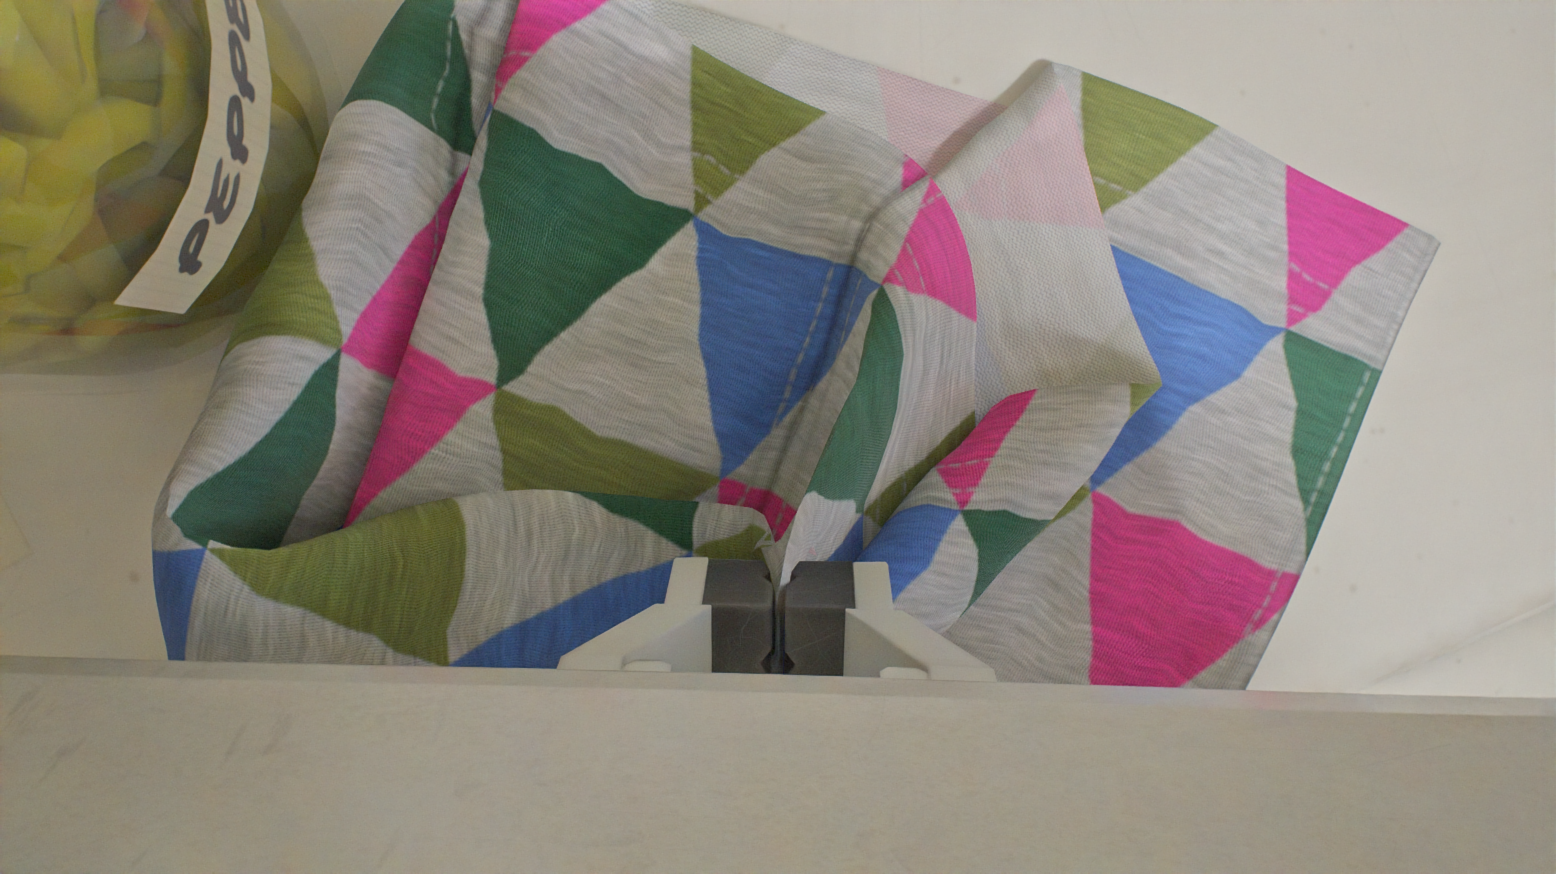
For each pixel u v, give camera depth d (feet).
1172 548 0.742
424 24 0.682
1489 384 0.759
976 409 0.728
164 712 0.448
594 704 0.452
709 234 0.715
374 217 0.654
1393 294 0.748
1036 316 0.733
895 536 0.663
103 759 0.424
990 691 0.464
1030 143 0.718
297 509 0.663
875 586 0.599
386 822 0.396
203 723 0.442
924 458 0.711
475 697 0.456
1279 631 0.767
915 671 0.522
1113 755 0.428
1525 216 0.753
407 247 0.677
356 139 0.656
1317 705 0.457
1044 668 0.735
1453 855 0.384
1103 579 0.739
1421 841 0.390
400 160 0.669
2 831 0.391
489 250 0.676
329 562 0.595
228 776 0.416
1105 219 0.736
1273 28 0.745
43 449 0.751
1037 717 0.447
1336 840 0.390
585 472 0.695
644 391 0.700
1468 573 0.766
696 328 0.705
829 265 0.696
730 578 0.606
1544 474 0.763
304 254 0.631
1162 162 0.727
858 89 0.730
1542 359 0.759
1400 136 0.750
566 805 0.403
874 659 0.563
